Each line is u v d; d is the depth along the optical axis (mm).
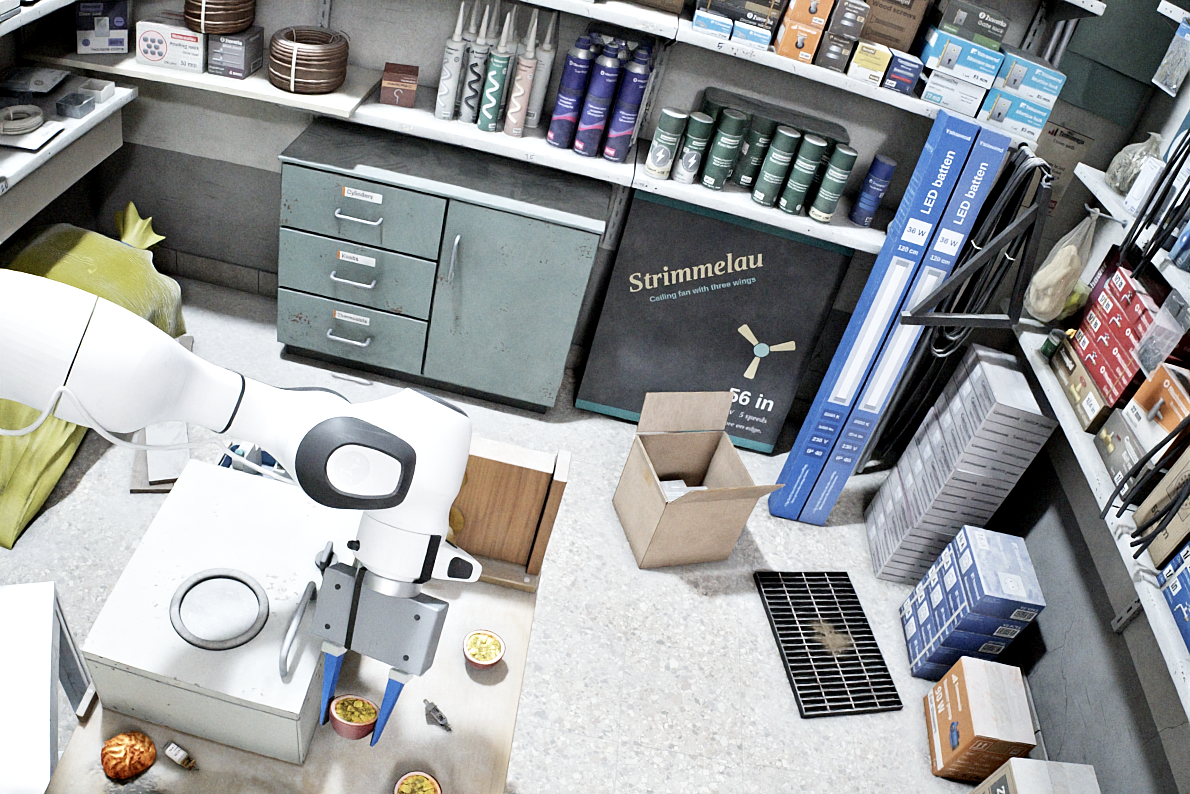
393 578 831
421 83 2326
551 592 2177
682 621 2204
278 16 2215
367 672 1056
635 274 2500
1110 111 2164
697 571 2349
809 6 1858
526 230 2243
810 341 2582
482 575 1204
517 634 1159
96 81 1958
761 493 2182
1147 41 2015
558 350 2479
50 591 1099
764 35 1904
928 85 1951
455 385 2653
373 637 845
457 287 2371
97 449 2138
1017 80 1922
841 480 2499
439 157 2341
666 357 2631
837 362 2311
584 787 1784
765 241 2431
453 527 1181
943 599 2175
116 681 866
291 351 2620
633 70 2026
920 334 2220
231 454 828
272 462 1274
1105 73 2098
